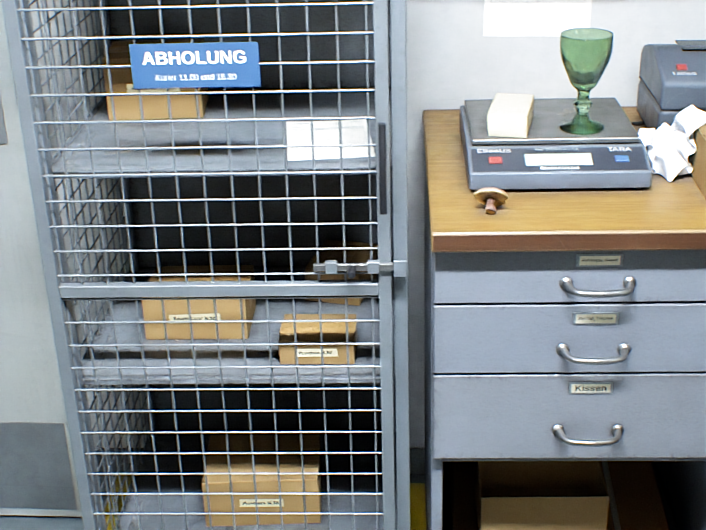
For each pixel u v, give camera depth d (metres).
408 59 2.289
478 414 1.910
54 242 1.904
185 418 2.657
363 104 2.196
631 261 1.781
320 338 1.957
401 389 2.011
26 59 1.771
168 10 2.255
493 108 1.945
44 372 2.414
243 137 2.031
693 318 1.819
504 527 2.161
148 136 2.051
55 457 2.503
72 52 2.308
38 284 2.325
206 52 1.746
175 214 2.439
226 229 2.450
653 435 1.914
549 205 1.828
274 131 2.057
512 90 2.308
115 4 2.254
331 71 2.295
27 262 2.305
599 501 2.130
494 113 1.919
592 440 1.875
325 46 2.274
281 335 2.085
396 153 1.826
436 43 2.273
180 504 2.419
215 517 2.336
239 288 1.912
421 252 2.467
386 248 1.871
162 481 2.496
